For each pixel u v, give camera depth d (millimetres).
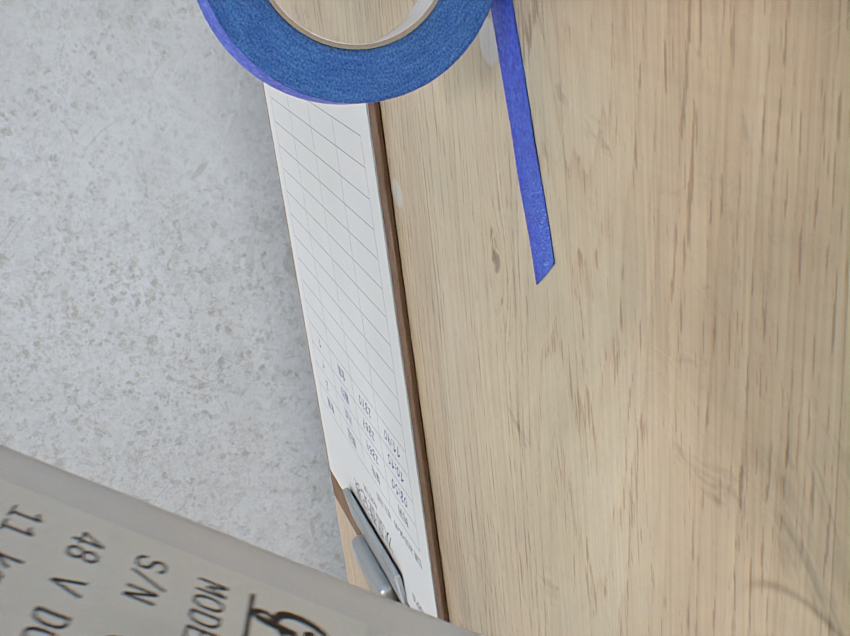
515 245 340
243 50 280
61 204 685
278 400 783
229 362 760
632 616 321
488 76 328
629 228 267
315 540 835
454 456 460
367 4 427
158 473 772
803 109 195
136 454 761
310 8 513
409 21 299
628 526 309
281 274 750
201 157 704
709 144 226
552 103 291
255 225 732
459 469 458
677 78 231
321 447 809
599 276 289
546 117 297
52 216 686
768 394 227
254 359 766
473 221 371
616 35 251
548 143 300
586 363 310
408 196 435
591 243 289
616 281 280
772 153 207
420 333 465
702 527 268
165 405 756
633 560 311
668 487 280
